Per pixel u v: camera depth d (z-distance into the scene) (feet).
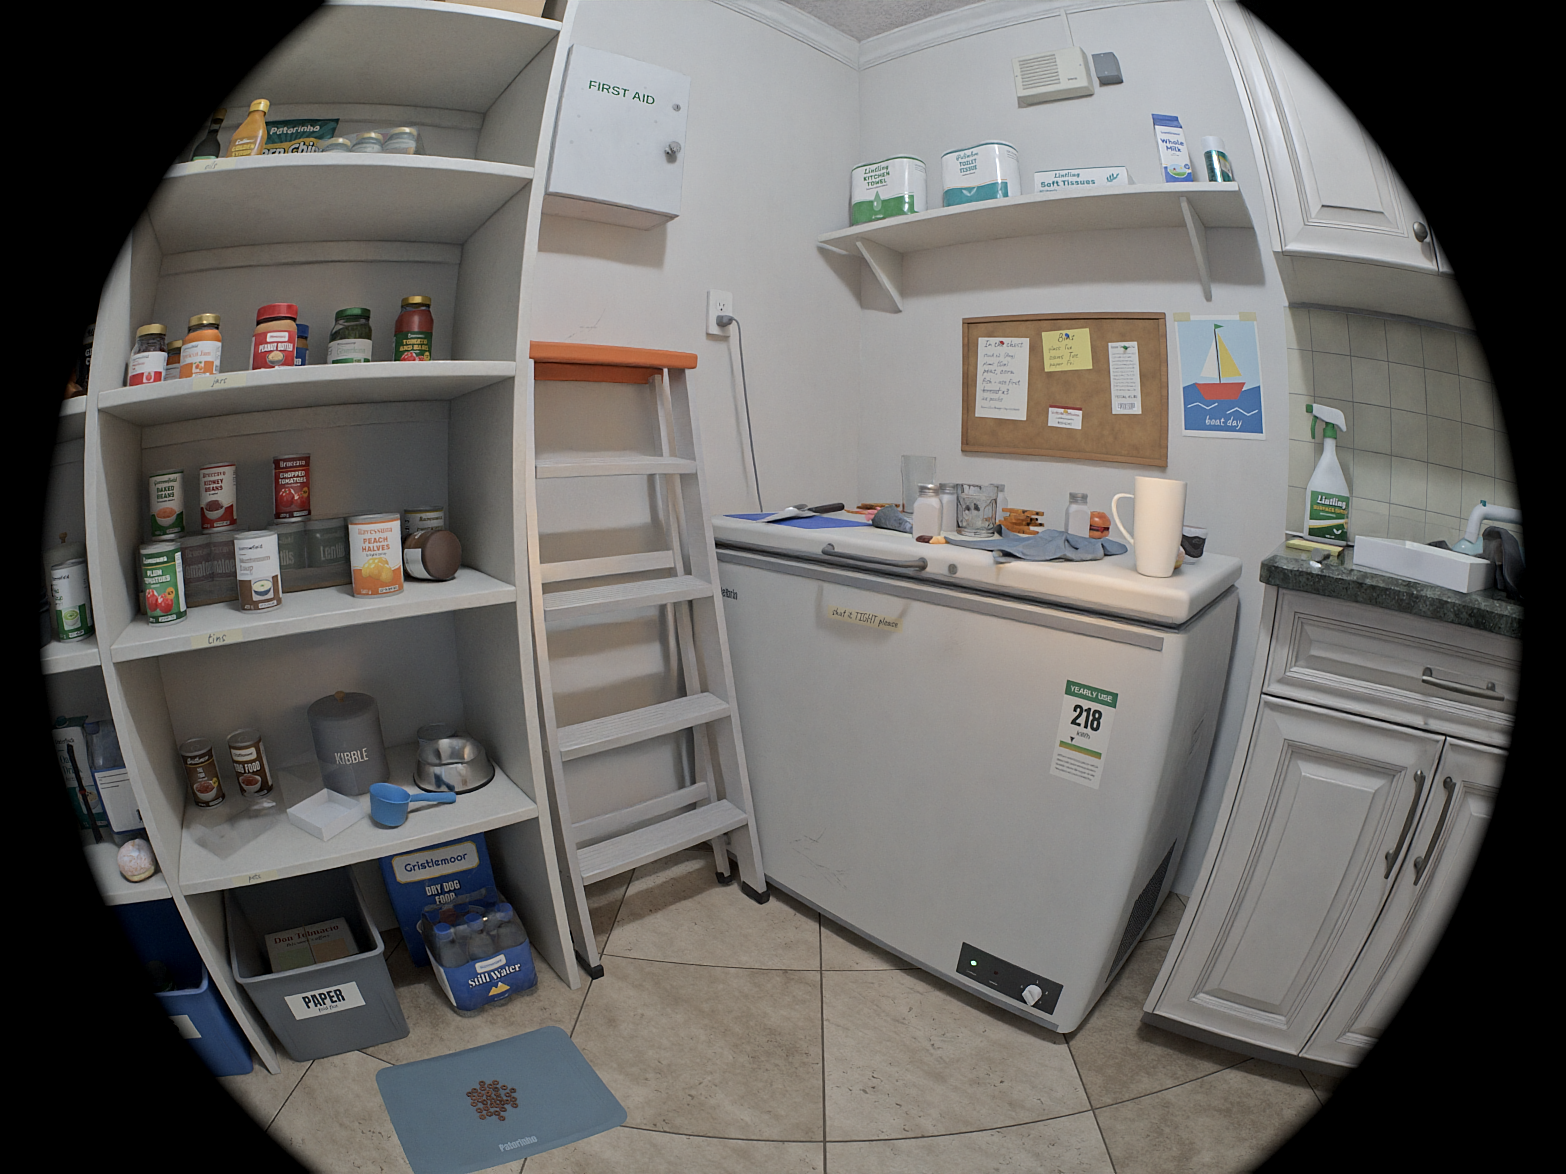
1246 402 3.819
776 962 4.144
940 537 3.780
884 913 4.038
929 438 5.955
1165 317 4.144
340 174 2.139
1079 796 3.003
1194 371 4.084
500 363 2.886
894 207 5.160
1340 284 2.659
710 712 4.537
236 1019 2.272
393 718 3.884
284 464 2.846
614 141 3.772
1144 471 4.537
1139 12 3.375
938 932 3.724
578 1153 2.370
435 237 3.366
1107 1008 3.384
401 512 3.758
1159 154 3.451
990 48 4.568
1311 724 2.320
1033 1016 3.219
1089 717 2.941
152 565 1.988
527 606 3.223
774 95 5.070
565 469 3.857
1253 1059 2.514
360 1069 2.516
